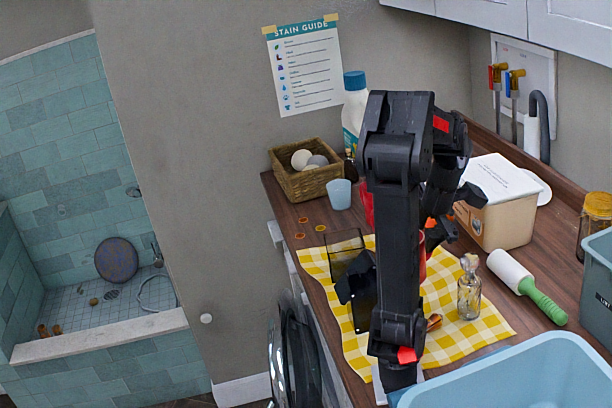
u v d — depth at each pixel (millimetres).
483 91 1600
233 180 1612
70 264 2439
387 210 655
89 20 1983
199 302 1780
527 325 844
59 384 1917
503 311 889
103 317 2205
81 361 1891
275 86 1512
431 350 840
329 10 1450
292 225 1292
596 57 633
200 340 1854
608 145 1067
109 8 1292
